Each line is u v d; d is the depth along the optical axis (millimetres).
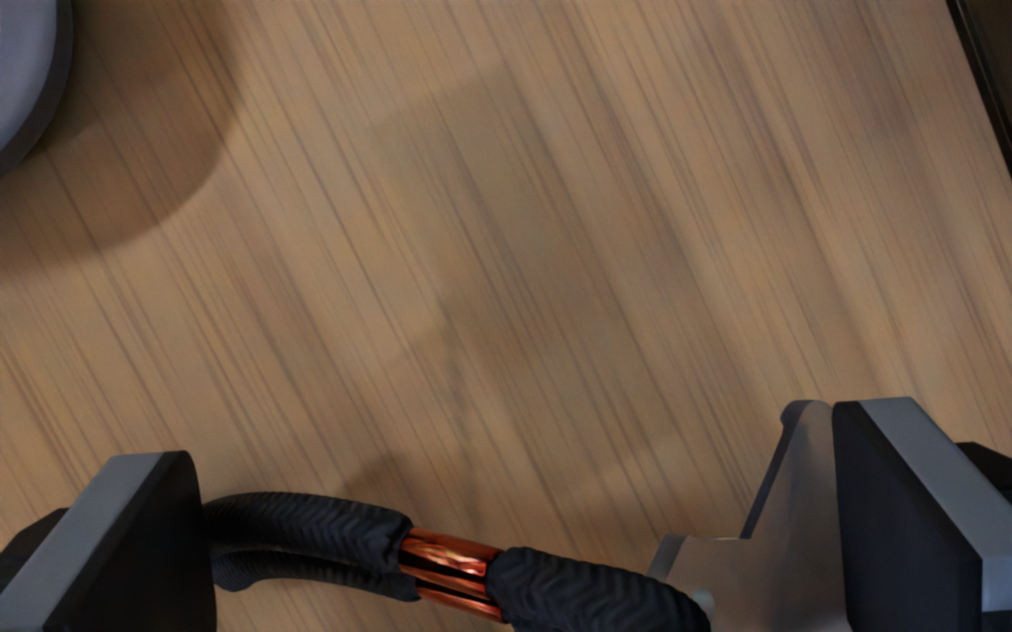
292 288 145
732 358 157
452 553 110
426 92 146
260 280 144
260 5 141
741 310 157
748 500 159
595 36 150
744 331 157
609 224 152
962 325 163
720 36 153
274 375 145
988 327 164
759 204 156
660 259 154
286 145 143
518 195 149
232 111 142
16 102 125
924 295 162
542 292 151
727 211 155
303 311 145
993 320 164
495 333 150
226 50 141
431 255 148
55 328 140
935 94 160
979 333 164
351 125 145
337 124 144
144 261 141
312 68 143
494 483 152
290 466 146
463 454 150
